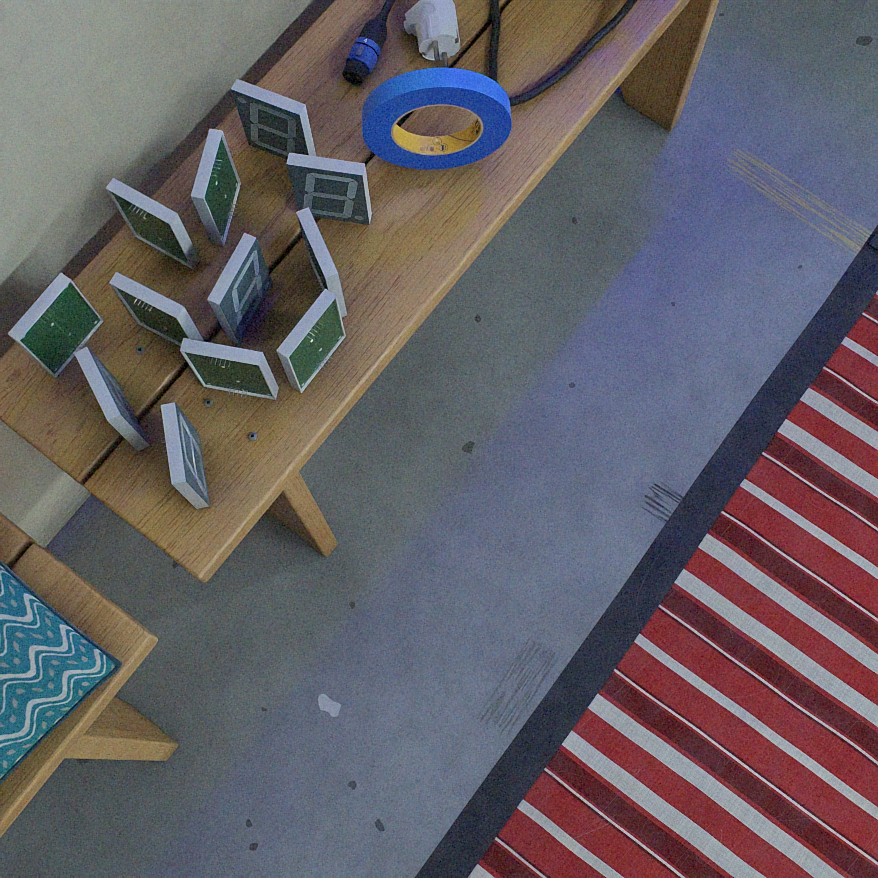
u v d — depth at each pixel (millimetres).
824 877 1241
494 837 1256
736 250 1467
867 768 1274
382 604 1337
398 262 985
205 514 921
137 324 970
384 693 1308
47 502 1289
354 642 1325
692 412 1403
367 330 967
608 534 1360
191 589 1344
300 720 1299
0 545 915
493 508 1370
